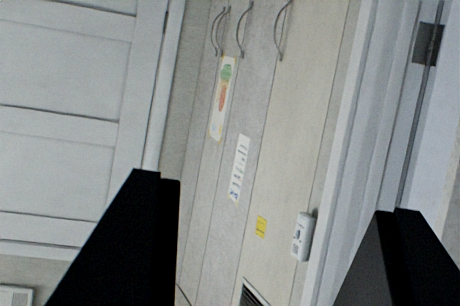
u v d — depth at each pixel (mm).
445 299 88
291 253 2141
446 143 1965
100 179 3709
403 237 94
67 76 3581
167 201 89
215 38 3296
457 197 818
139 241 83
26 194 3638
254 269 2539
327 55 2181
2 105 3524
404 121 1978
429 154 1959
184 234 3540
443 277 90
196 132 3580
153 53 3643
